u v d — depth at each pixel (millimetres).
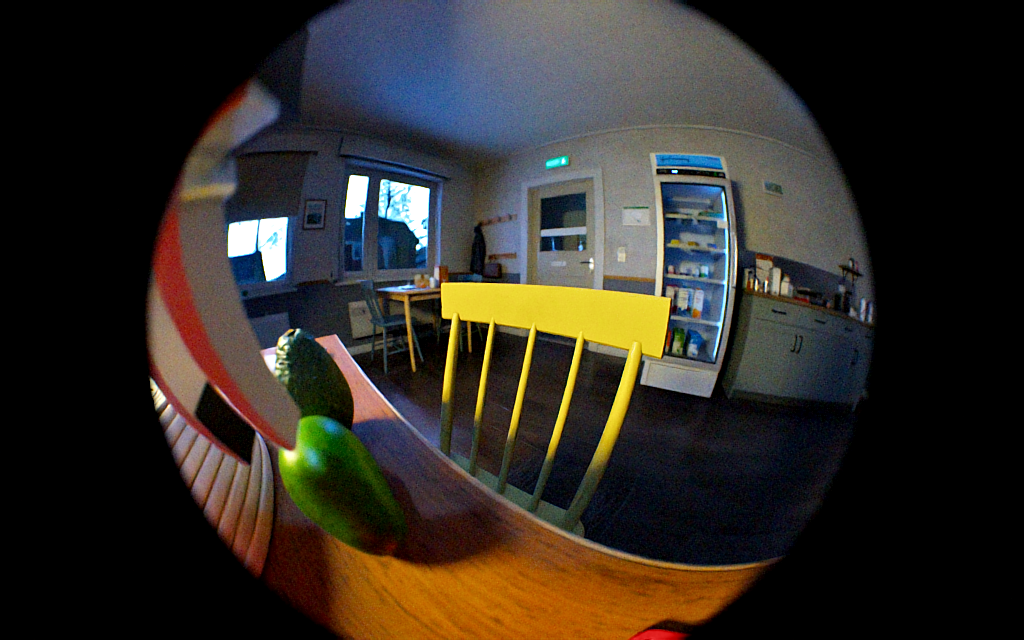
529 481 783
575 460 893
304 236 1443
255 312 1119
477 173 3047
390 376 1694
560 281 2642
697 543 285
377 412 173
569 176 2189
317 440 62
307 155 1141
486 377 389
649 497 596
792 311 695
